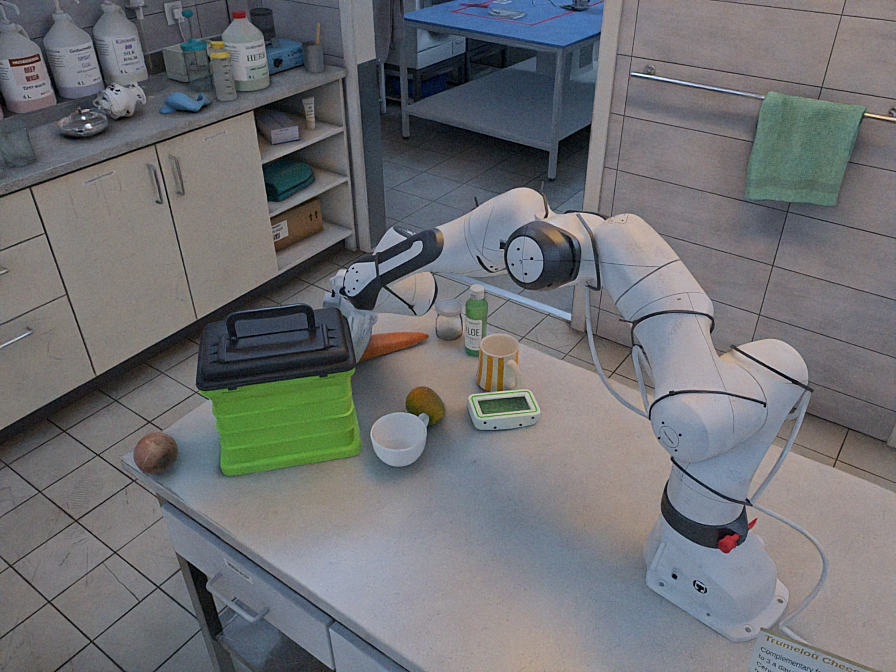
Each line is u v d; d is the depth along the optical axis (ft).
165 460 4.313
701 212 8.415
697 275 8.813
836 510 4.172
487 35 13.852
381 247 4.754
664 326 3.249
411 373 5.219
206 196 9.280
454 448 4.593
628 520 4.117
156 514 7.547
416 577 3.810
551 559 3.901
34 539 7.288
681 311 3.219
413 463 4.487
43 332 8.090
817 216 7.683
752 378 3.149
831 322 8.116
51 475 8.002
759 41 7.240
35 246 7.704
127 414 8.823
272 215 10.398
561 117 15.350
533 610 3.649
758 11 7.123
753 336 8.750
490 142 16.258
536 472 4.422
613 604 3.676
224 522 4.113
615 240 3.381
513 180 14.535
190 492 4.298
